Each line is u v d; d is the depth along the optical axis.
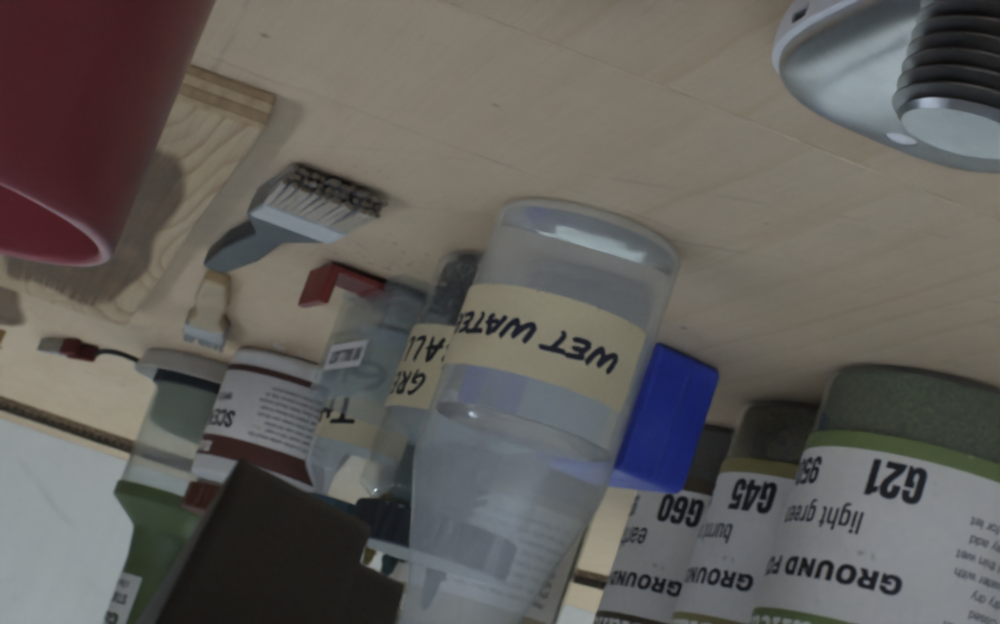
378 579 0.069
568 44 0.461
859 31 0.350
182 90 0.563
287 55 0.531
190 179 0.650
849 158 0.480
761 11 0.409
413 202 0.643
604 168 0.547
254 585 0.062
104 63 0.330
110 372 1.291
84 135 0.329
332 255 0.754
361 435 0.839
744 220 0.555
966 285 0.552
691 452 0.738
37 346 1.275
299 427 0.999
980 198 0.479
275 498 0.068
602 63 0.468
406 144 0.581
